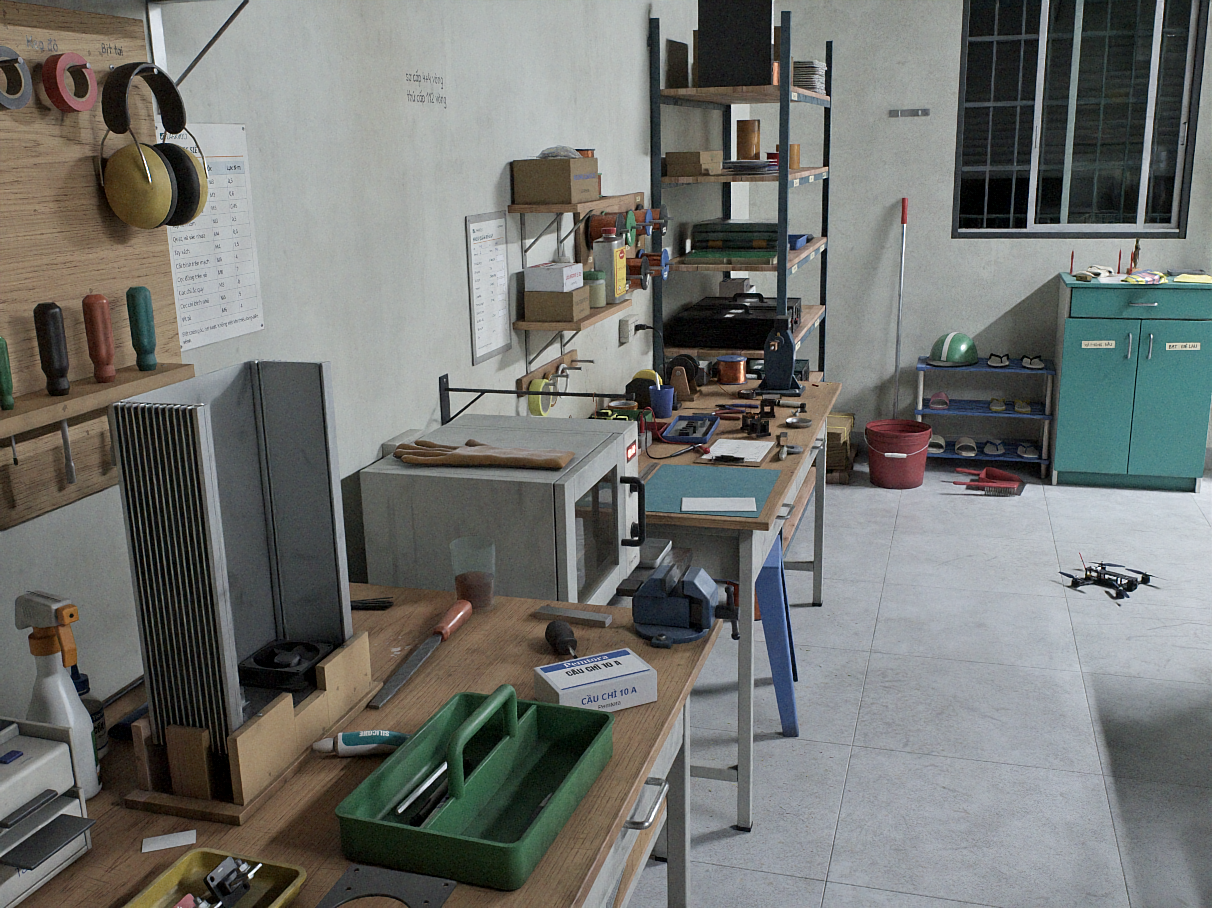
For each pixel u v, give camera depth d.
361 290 2.084
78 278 1.373
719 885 2.492
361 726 1.403
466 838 1.082
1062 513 4.886
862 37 5.417
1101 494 5.131
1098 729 3.108
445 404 2.442
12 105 1.212
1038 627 3.760
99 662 1.485
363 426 2.117
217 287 1.675
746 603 2.544
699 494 2.640
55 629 1.201
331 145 1.961
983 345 5.603
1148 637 3.667
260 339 1.791
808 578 4.226
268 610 1.443
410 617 1.726
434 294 2.374
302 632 1.452
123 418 1.158
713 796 2.831
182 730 1.216
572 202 2.698
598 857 1.137
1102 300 5.012
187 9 1.585
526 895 1.079
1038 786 2.842
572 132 3.146
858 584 4.158
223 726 1.214
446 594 1.812
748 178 3.862
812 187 5.645
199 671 1.208
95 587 1.471
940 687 3.366
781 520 2.930
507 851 1.071
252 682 1.376
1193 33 5.084
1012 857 2.565
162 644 1.210
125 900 1.085
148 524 1.179
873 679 3.425
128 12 1.475
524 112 2.800
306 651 1.429
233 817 1.200
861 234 5.635
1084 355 5.086
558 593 1.901
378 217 2.131
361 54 2.041
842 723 3.171
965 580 4.173
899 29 5.365
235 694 1.213
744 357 3.860
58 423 1.354
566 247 3.147
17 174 1.277
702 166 3.947
